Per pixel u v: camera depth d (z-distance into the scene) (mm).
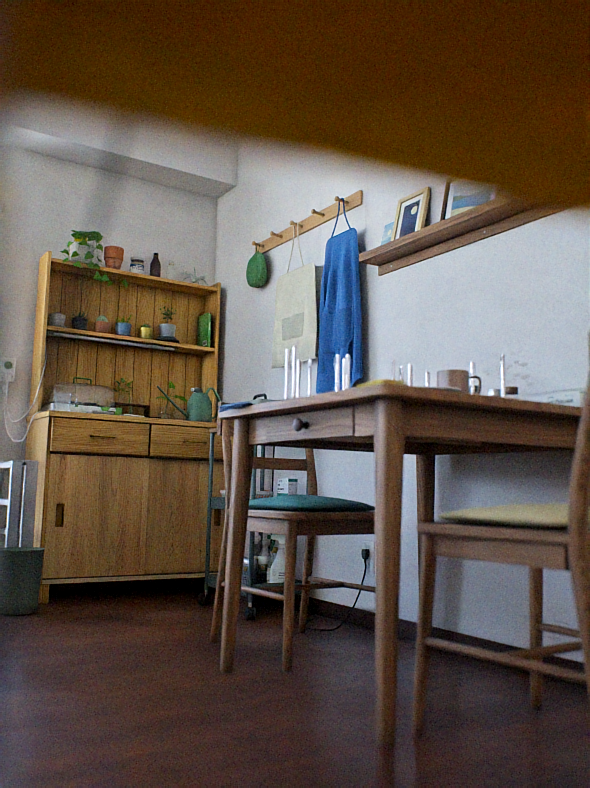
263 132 243
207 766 1331
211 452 3244
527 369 2214
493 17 221
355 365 2838
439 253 2565
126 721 1574
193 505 3505
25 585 2824
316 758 1384
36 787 1220
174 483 3465
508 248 2318
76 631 2525
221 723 1576
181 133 232
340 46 237
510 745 1483
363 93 259
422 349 2612
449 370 1896
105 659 2130
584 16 220
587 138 294
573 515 1288
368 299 2900
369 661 2187
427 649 1538
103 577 3227
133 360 3775
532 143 286
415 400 1582
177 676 1959
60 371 3573
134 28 230
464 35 230
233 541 2036
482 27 226
